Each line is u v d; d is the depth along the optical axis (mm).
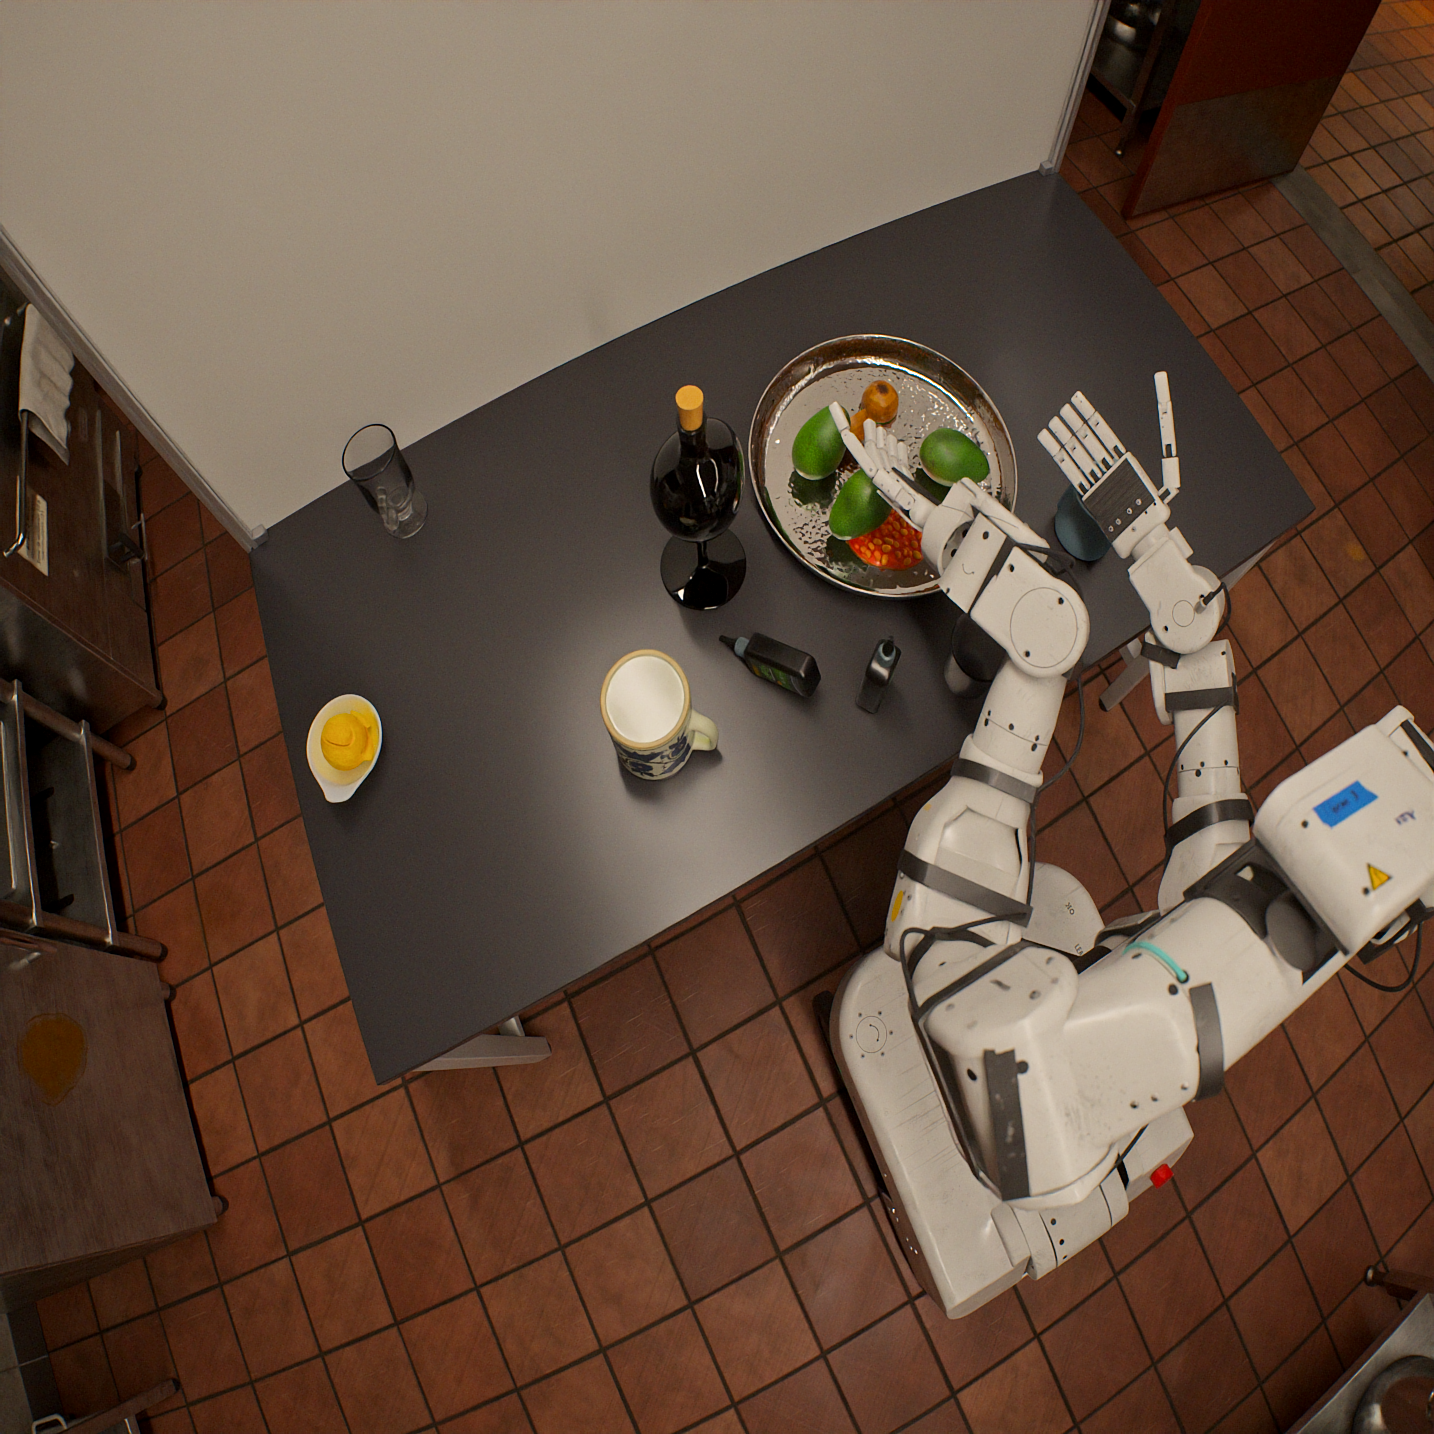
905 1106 1219
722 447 864
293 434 1019
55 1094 1132
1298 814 415
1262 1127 1479
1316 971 472
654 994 1658
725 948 1683
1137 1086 468
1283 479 1077
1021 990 512
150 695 1801
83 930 1425
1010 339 1170
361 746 958
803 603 1040
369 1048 885
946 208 1269
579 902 933
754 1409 1377
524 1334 1440
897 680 1001
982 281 1211
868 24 926
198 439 935
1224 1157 1467
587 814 966
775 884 1720
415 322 989
